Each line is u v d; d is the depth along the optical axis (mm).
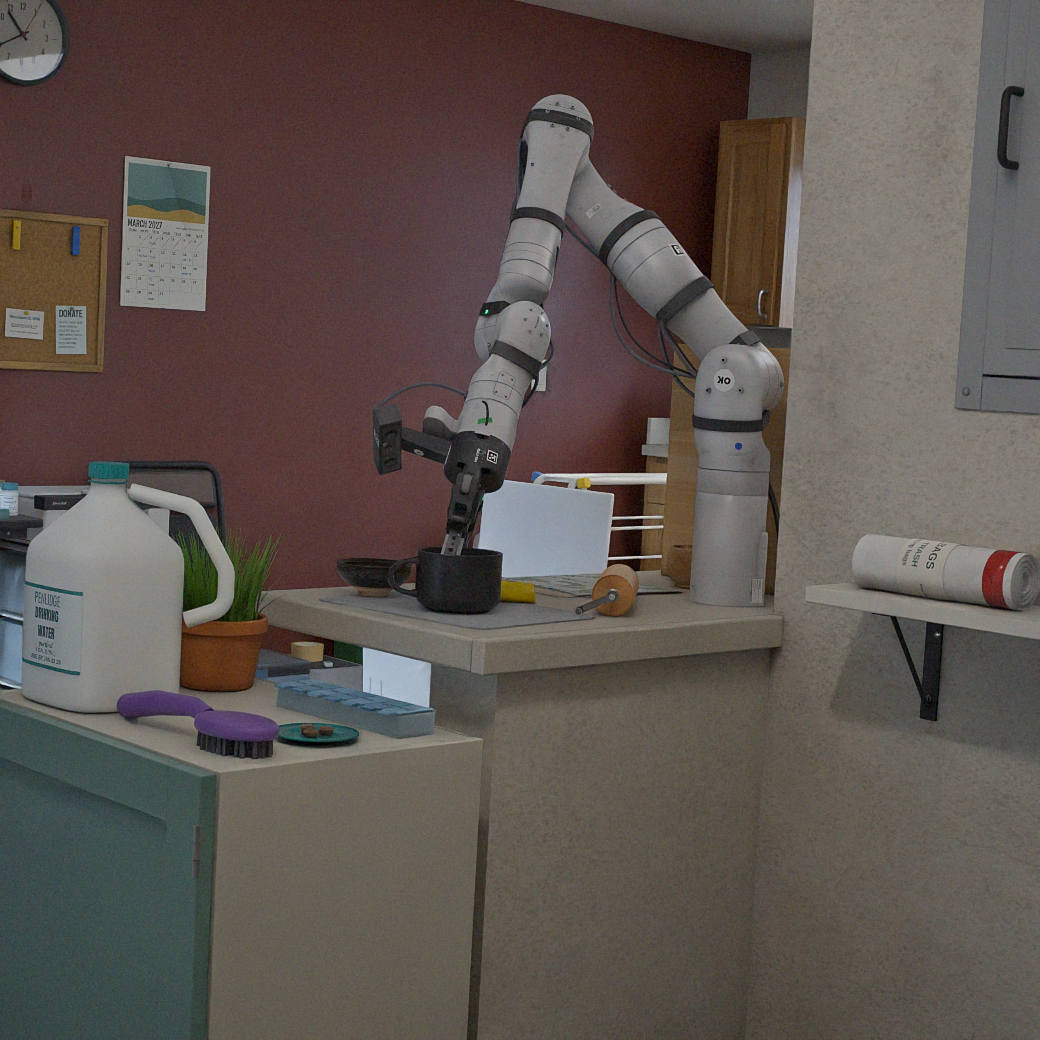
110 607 2047
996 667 2176
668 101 7297
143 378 5864
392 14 6370
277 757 1893
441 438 2372
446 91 6558
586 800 2214
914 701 2257
